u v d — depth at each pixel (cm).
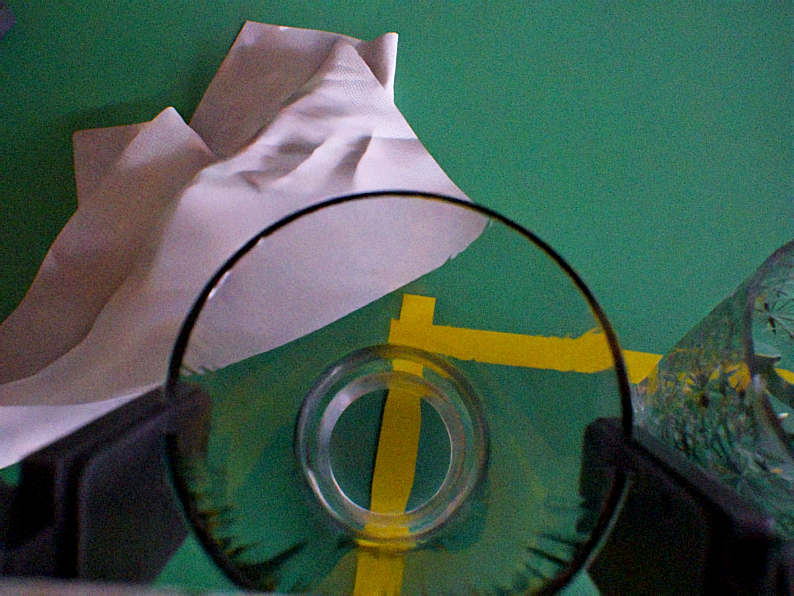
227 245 18.4
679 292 21.3
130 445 7.1
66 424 16.6
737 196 24.1
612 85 27.6
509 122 25.7
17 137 23.4
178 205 18.4
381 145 23.0
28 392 15.8
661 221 23.1
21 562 5.4
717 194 24.1
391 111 24.3
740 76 28.6
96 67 25.9
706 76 28.4
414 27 29.0
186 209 18.4
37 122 23.9
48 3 28.2
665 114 26.7
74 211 21.6
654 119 26.4
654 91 27.5
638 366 19.6
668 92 27.5
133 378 15.5
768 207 23.9
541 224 22.7
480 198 23.2
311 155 21.3
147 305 17.4
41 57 26.1
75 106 24.5
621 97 27.1
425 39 28.6
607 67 28.3
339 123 22.7
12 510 6.1
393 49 26.3
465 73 27.3
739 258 22.4
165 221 18.3
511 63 28.0
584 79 27.7
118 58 26.4
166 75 25.9
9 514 6.0
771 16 31.6
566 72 27.9
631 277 21.6
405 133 24.0
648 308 20.9
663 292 21.3
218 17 28.5
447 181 23.4
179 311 17.4
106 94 25.0
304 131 21.9
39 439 16.3
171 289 17.8
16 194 21.8
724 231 23.1
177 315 17.3
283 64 26.7
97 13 28.0
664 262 22.0
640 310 20.8
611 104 26.8
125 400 16.7
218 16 28.5
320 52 27.2
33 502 5.9
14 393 15.5
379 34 28.5
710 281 21.7
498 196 23.3
